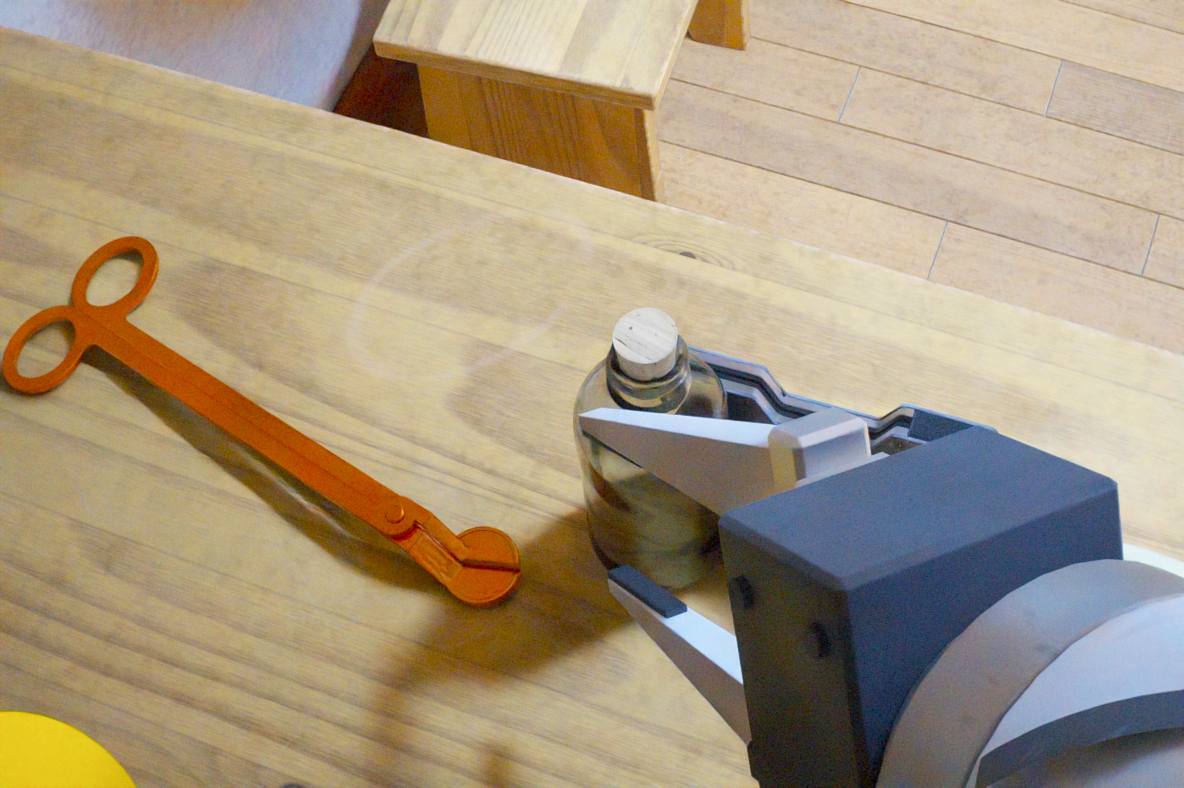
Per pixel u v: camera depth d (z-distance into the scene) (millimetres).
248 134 627
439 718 524
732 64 1756
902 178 1683
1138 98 1713
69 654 539
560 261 595
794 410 504
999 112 1713
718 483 397
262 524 556
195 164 622
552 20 1438
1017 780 271
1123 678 270
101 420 577
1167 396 559
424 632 537
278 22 1516
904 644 315
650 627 460
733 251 593
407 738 522
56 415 578
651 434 425
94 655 539
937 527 321
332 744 522
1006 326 574
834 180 1686
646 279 590
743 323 580
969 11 1772
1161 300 1607
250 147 624
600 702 524
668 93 1744
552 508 553
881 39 1761
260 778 518
